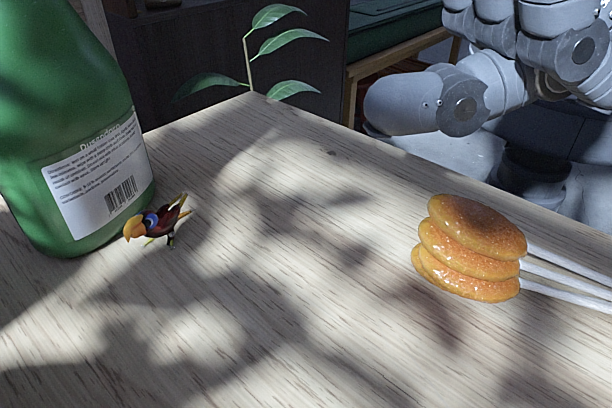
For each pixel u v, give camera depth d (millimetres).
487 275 177
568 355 169
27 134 165
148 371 163
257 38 1182
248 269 209
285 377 162
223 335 177
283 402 154
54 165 178
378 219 242
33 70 162
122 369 163
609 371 163
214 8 1022
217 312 187
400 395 156
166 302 191
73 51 177
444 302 193
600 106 171
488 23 187
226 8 1054
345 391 157
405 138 2085
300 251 220
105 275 204
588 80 159
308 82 1456
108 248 219
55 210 189
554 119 533
